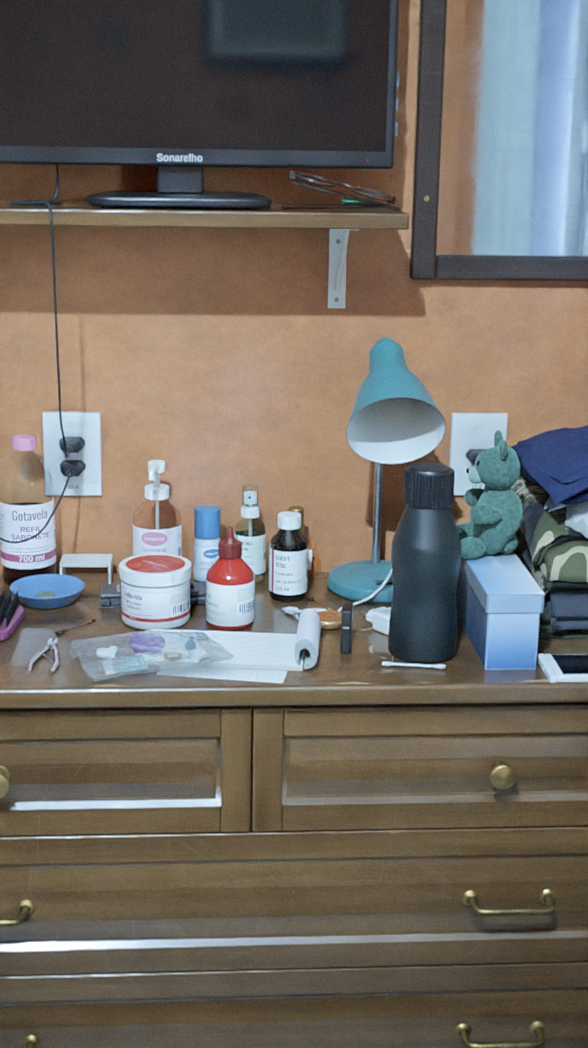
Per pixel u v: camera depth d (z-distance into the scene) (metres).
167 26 1.731
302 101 1.766
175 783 1.657
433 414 1.817
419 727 1.656
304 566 1.890
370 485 2.022
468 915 1.733
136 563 1.798
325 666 1.674
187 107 1.759
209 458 1.995
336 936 1.733
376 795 1.684
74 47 1.730
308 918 1.719
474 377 1.989
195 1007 1.747
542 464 1.775
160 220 1.714
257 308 1.941
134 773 1.649
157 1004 1.744
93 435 1.967
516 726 1.665
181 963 1.722
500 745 1.675
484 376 1.989
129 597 1.777
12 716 1.618
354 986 1.748
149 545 1.926
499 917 1.738
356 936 1.735
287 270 1.929
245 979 1.735
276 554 1.880
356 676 1.645
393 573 1.685
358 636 1.774
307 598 1.903
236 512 2.020
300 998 1.756
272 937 1.728
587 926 1.755
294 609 1.841
